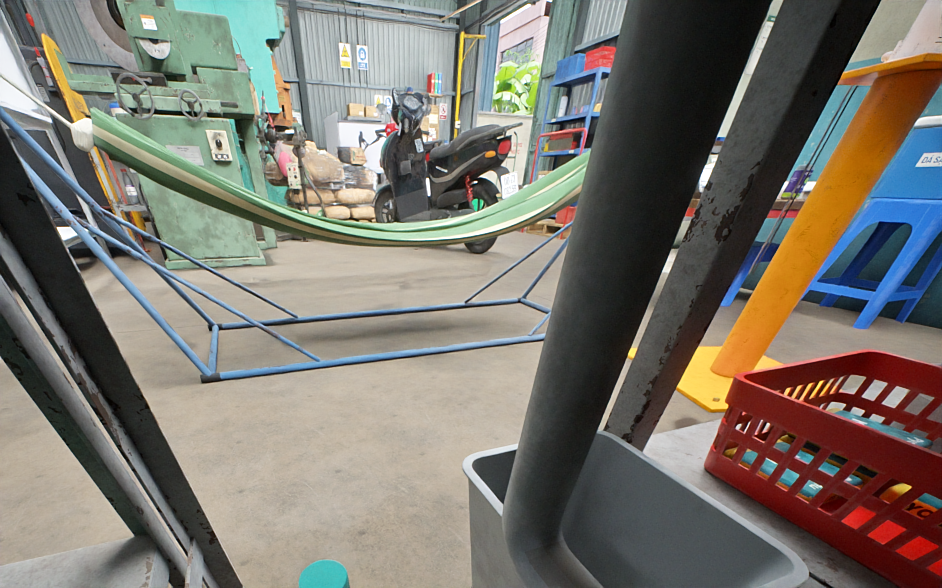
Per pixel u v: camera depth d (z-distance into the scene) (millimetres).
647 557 417
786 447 546
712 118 105
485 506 374
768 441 466
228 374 1177
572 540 522
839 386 584
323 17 7637
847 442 394
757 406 461
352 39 7965
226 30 2548
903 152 1515
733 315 1855
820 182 924
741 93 3129
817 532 449
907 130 819
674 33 96
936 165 1446
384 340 1510
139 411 316
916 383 529
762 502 496
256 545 648
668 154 109
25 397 1084
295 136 3614
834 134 1863
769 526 467
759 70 324
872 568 411
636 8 100
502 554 372
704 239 392
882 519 391
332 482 787
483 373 1253
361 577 598
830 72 306
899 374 542
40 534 664
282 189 5494
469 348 1423
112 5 2794
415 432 950
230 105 2480
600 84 5873
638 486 414
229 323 1591
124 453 309
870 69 785
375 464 839
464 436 937
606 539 466
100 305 1898
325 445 899
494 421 998
